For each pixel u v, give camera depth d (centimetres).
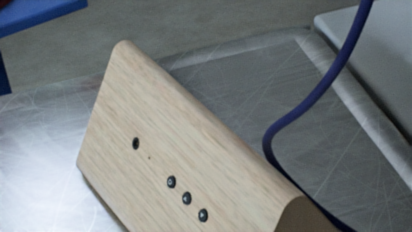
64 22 240.4
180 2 243.7
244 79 53.8
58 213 45.5
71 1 76.9
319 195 44.9
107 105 45.2
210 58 55.9
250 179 36.2
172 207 40.3
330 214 41.9
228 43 56.9
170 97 41.0
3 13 76.0
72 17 242.2
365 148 47.5
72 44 230.8
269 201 35.2
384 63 53.7
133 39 230.2
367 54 54.7
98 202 45.9
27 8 76.4
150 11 241.2
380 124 48.8
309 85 52.7
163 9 241.4
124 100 44.0
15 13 75.9
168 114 40.9
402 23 57.2
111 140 44.7
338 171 46.2
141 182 42.4
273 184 35.3
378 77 52.6
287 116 34.9
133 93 43.4
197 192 38.9
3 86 85.6
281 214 34.6
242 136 49.3
